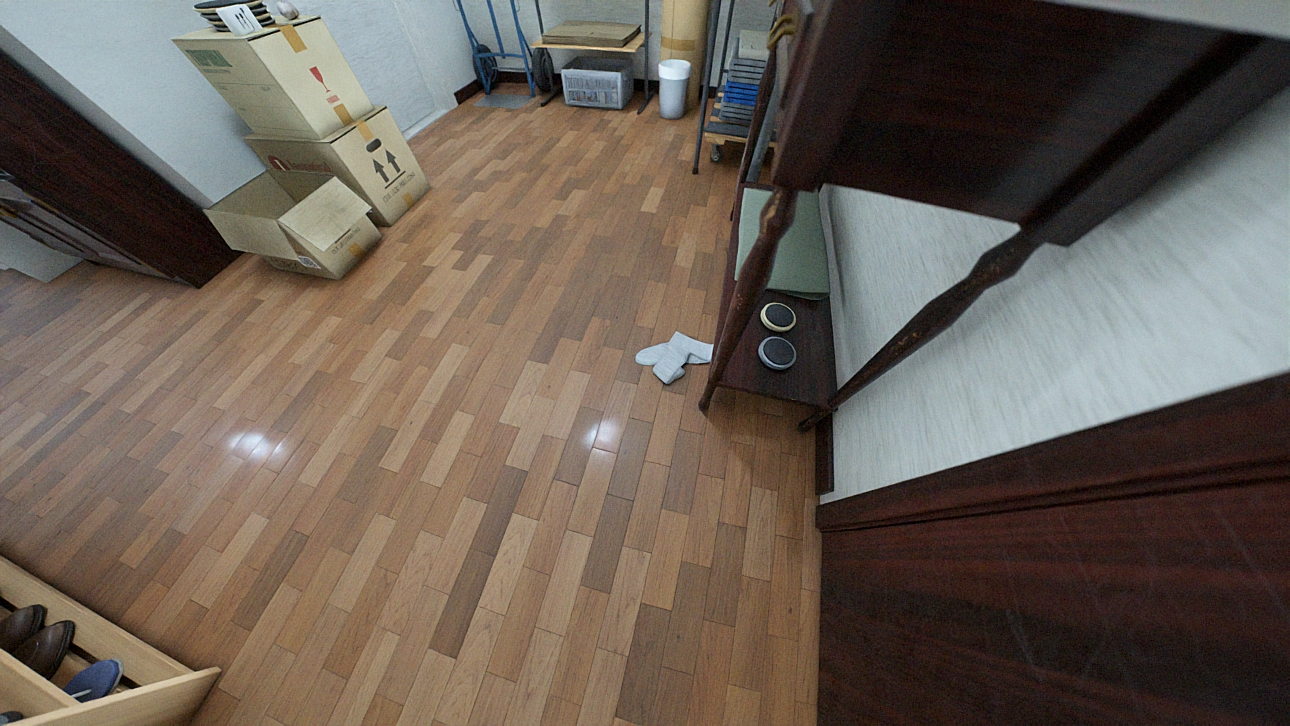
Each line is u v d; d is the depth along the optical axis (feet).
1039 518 0.945
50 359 3.071
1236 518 0.572
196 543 2.197
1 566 1.960
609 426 2.766
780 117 1.086
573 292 3.536
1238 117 0.595
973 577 1.113
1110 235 0.887
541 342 3.197
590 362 3.083
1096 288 0.904
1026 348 1.099
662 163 5.017
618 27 5.491
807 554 2.263
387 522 2.333
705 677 1.900
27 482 2.382
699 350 3.102
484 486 2.495
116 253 3.134
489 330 3.273
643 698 1.845
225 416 2.750
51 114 2.413
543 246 3.938
